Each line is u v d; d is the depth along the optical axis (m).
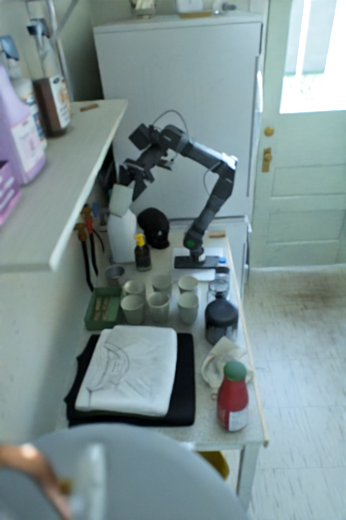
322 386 1.972
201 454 1.611
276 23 1.829
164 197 1.716
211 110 1.471
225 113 1.478
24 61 1.019
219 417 0.894
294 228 2.612
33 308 1.008
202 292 1.324
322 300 2.508
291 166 2.309
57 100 0.935
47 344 1.093
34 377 0.992
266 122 2.133
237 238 1.860
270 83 2.002
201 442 0.884
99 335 1.154
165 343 1.045
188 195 1.709
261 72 1.948
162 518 0.421
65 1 1.421
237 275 2.013
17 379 0.895
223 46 1.330
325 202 2.462
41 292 1.068
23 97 0.808
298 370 2.064
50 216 0.619
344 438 1.739
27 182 0.731
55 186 0.719
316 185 2.402
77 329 1.389
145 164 1.133
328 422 1.808
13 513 0.435
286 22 1.826
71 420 0.937
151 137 1.149
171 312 1.251
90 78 1.764
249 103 1.454
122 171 1.180
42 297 1.073
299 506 1.524
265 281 2.706
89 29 1.787
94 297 1.301
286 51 1.907
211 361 1.058
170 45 1.328
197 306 1.151
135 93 1.431
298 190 2.425
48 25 1.221
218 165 1.146
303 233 2.638
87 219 1.269
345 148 2.229
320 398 1.916
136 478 0.458
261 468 1.654
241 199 1.722
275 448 1.722
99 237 1.638
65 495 0.329
